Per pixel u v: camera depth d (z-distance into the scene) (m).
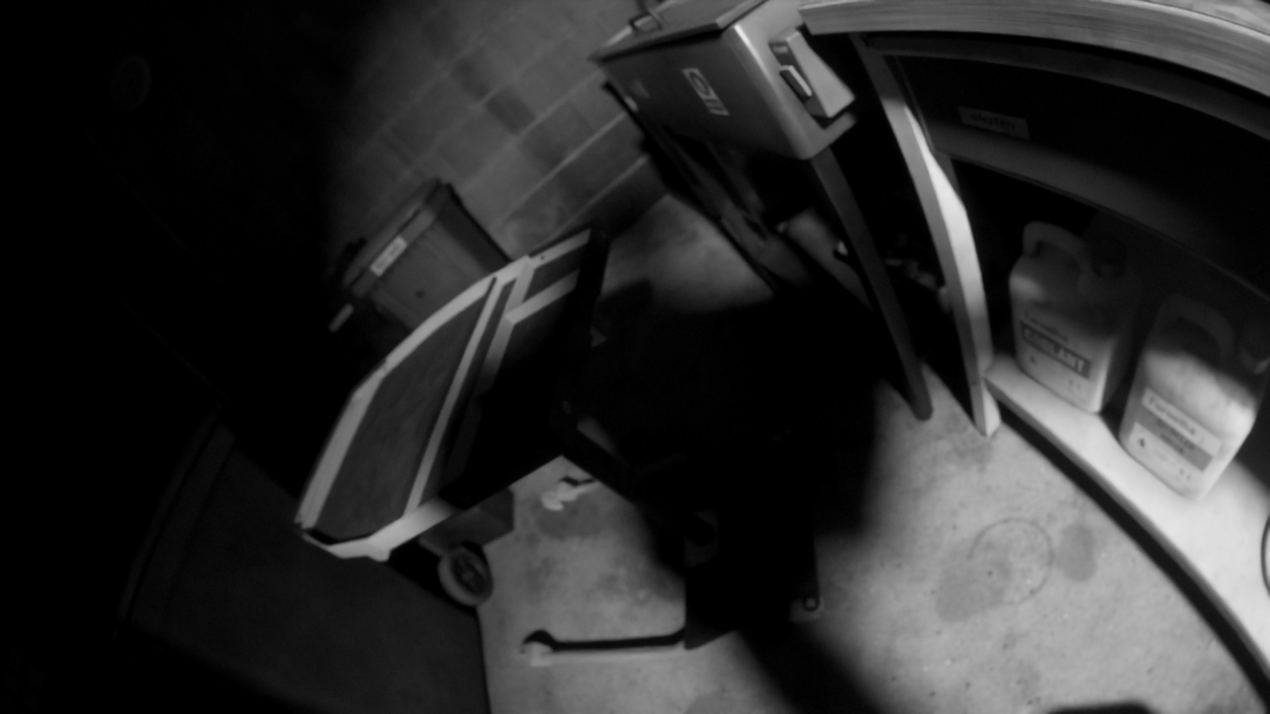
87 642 2.692
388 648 0.943
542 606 1.249
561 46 2.017
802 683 0.734
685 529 0.931
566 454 0.754
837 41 0.455
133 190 1.540
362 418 0.936
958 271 0.559
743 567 0.837
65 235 1.359
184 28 1.309
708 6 0.585
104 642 0.399
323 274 2.155
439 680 0.995
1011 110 0.298
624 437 1.528
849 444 1.031
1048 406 0.577
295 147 1.843
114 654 0.395
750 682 0.794
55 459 1.519
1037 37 0.196
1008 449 0.770
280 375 1.998
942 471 0.844
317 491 0.785
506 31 1.914
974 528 0.726
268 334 2.091
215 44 1.433
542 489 1.604
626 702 0.903
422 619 1.120
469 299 0.919
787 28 0.468
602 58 0.979
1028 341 0.571
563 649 1.104
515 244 2.425
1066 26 0.168
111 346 1.780
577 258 0.720
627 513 1.309
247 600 0.690
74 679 2.040
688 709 0.818
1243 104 0.078
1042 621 0.527
